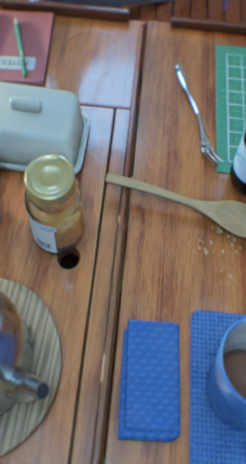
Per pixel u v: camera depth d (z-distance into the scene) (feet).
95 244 2.023
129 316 1.875
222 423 1.687
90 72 2.500
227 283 1.952
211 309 1.897
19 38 2.529
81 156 2.194
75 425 1.689
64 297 1.907
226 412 1.575
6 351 1.494
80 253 2.002
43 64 2.474
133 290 1.927
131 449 1.649
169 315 1.881
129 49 2.587
